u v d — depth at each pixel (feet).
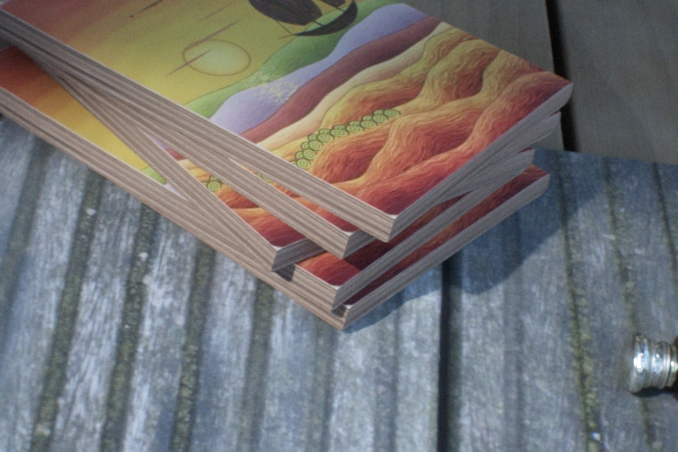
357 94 2.221
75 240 2.196
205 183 2.142
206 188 2.135
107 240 2.204
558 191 2.405
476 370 2.106
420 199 2.066
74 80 2.270
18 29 2.266
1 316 2.071
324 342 2.110
